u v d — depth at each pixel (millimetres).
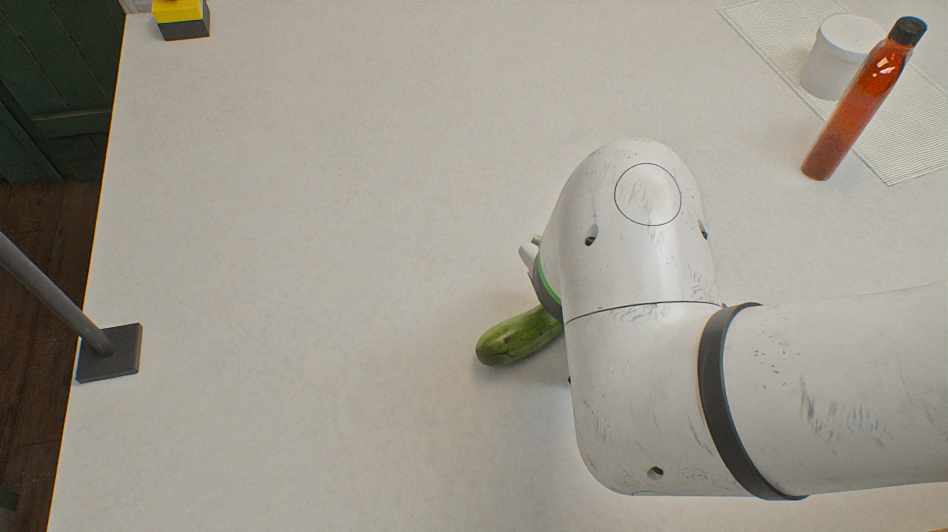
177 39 1021
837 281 778
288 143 899
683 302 382
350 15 1068
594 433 388
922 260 796
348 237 808
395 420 673
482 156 889
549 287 515
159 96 950
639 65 1003
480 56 1012
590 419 390
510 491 633
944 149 900
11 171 1972
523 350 683
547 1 1096
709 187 861
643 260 388
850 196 854
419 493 631
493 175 870
